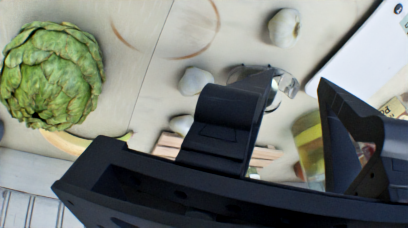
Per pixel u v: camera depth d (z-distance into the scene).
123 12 0.213
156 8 0.215
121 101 0.325
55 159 0.445
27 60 0.155
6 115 0.313
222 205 0.055
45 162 0.429
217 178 0.056
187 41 0.254
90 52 0.198
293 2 0.219
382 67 0.286
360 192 0.063
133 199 0.077
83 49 0.188
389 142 0.054
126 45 0.248
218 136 0.066
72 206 0.057
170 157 0.451
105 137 0.069
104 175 0.058
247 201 0.050
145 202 0.076
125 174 0.061
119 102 0.326
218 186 0.054
